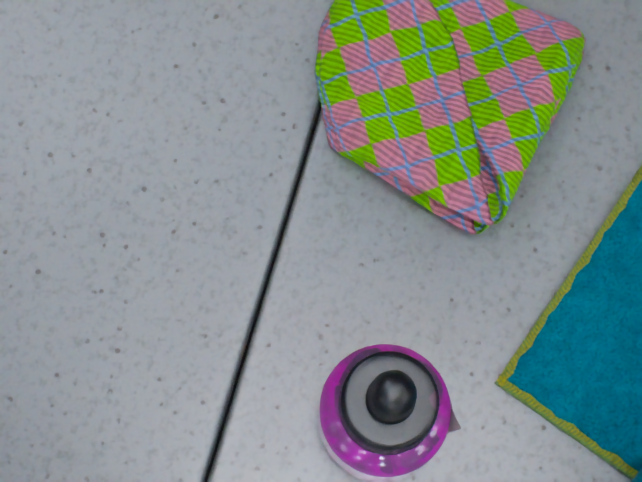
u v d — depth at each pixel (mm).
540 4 683
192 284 655
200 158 666
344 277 656
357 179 665
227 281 655
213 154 667
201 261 657
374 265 658
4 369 646
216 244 658
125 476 638
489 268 658
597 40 680
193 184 664
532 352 649
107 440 641
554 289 657
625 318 653
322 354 650
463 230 655
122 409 644
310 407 645
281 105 672
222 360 648
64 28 677
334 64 664
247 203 662
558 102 657
